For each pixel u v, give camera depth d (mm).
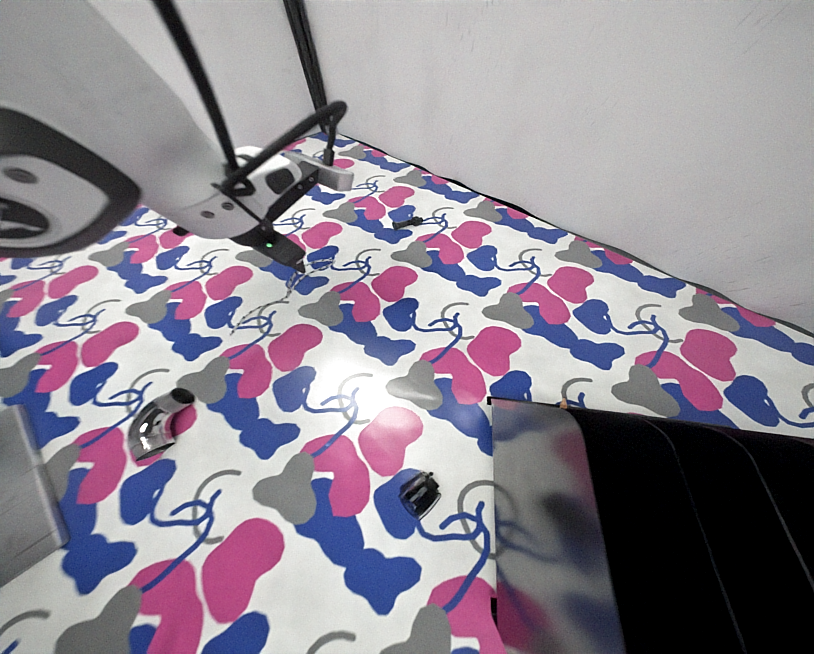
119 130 125
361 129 698
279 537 284
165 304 457
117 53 113
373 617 250
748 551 146
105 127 121
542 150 442
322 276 479
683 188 357
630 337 394
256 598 260
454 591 258
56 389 382
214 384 378
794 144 274
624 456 185
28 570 277
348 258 500
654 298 429
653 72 296
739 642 115
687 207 374
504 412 284
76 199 129
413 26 420
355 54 533
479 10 351
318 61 610
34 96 104
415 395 360
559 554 165
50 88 104
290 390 369
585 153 400
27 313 458
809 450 161
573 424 170
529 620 186
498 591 237
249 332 422
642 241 451
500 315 422
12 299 476
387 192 606
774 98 258
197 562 276
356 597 258
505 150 479
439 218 552
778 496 170
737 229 351
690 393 348
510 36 357
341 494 303
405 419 344
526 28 339
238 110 609
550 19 316
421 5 392
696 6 249
